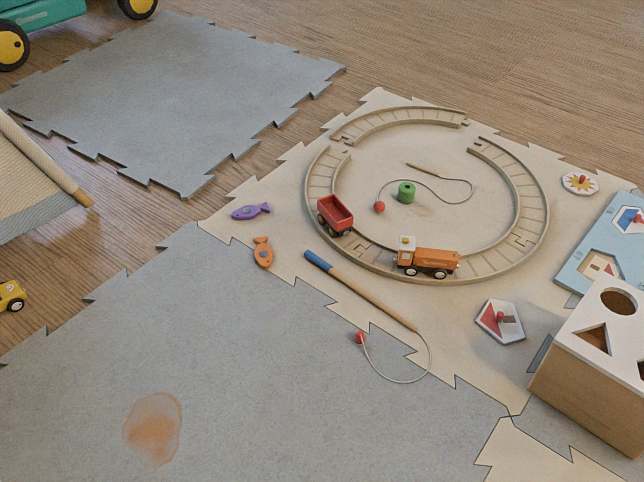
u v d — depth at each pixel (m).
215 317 0.826
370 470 0.670
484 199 1.031
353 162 1.102
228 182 1.065
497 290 0.875
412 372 0.767
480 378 0.763
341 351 0.789
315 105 1.266
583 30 1.578
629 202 1.018
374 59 1.428
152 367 0.764
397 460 0.680
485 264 0.906
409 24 1.581
